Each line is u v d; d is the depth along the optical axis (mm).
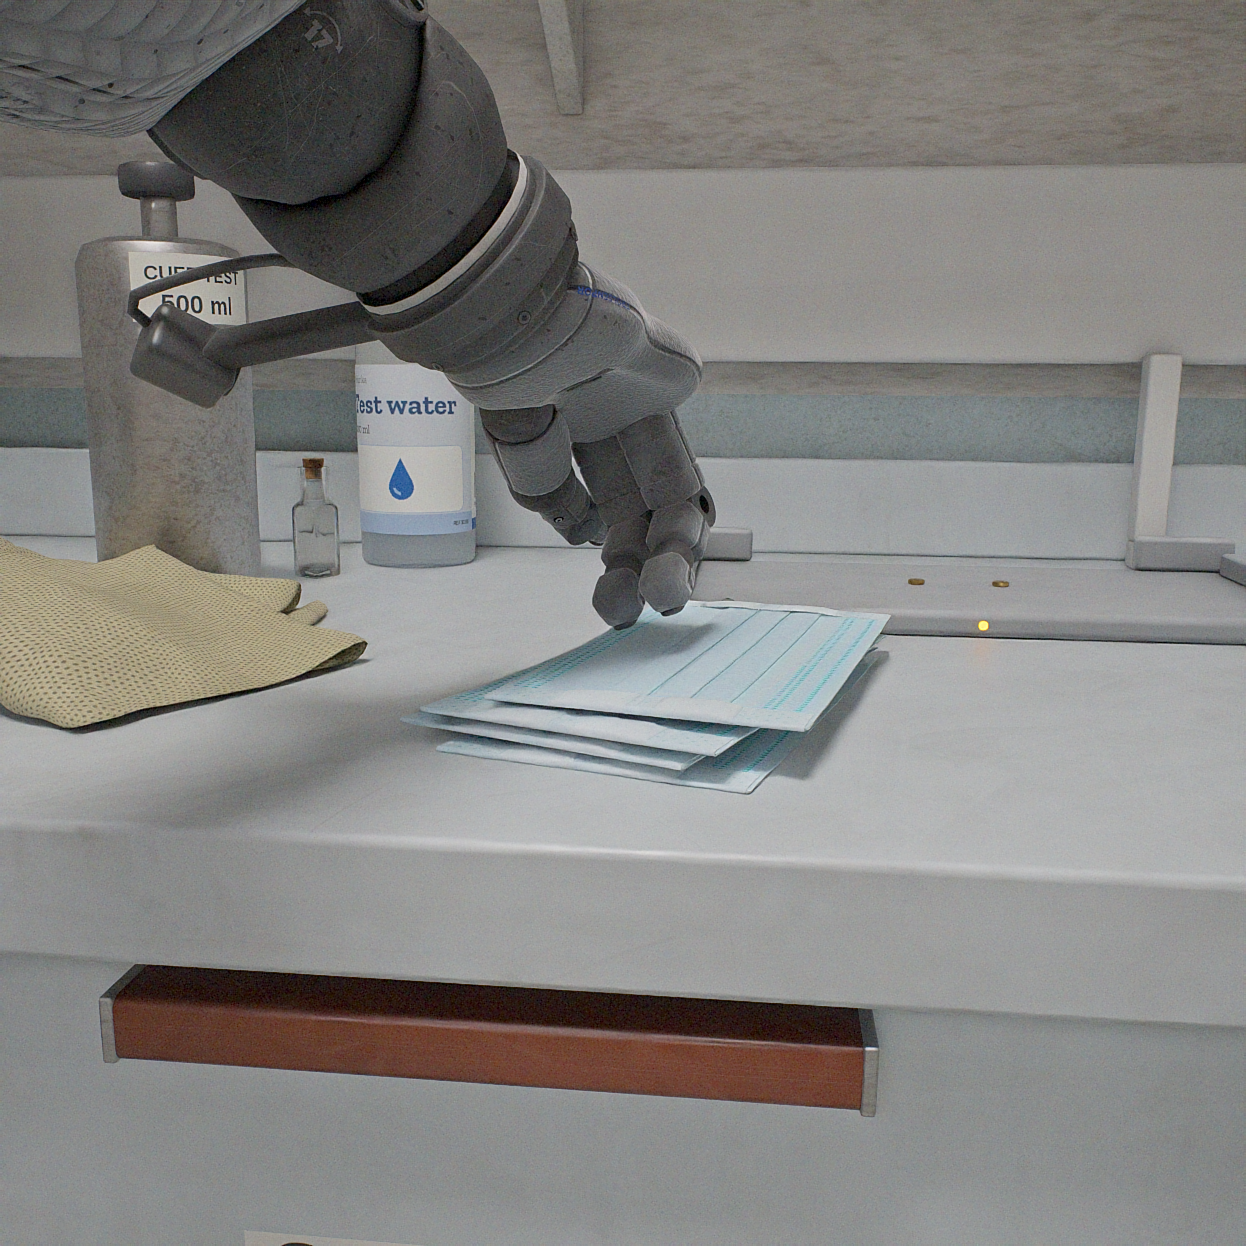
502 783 336
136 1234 360
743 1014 313
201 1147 352
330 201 310
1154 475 703
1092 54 724
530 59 759
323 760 355
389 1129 344
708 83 751
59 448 828
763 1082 302
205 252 555
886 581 604
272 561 735
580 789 331
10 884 309
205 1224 357
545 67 759
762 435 788
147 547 536
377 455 700
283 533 819
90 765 348
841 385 777
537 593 632
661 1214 339
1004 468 760
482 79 305
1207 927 277
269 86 269
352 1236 352
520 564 730
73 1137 356
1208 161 728
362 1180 348
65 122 235
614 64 755
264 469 812
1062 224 698
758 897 288
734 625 464
